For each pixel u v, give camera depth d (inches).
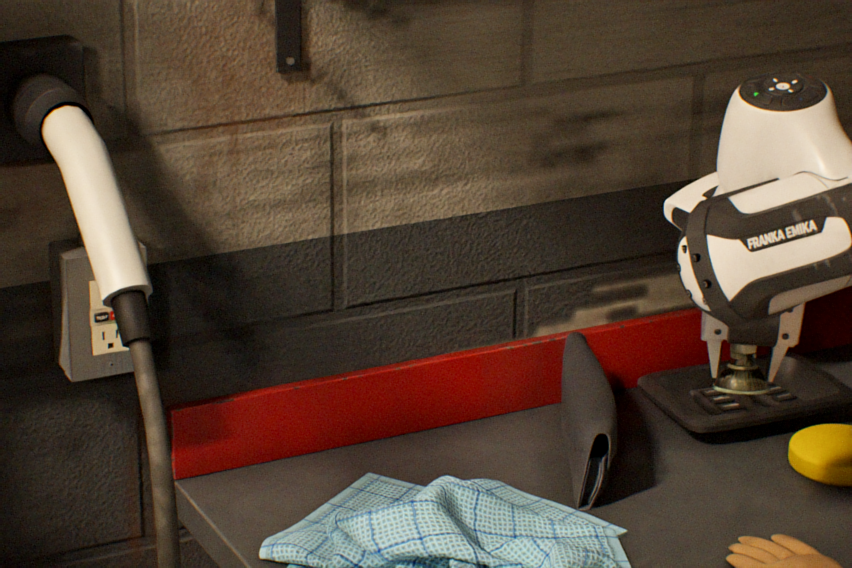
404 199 83.05
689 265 64.55
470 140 83.52
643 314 90.12
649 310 90.19
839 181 64.91
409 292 84.55
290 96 79.41
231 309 81.22
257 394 82.26
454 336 86.19
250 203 80.11
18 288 77.03
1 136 73.11
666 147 87.83
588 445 79.23
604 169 86.81
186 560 83.97
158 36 76.28
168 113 77.43
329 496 80.78
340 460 83.67
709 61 87.39
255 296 81.50
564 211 86.60
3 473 79.17
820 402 86.31
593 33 84.45
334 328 83.54
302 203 81.10
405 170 82.65
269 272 81.44
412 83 81.54
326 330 83.41
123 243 67.36
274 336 82.45
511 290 86.70
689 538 77.89
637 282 89.42
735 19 87.29
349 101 80.58
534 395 88.15
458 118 82.95
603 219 87.59
